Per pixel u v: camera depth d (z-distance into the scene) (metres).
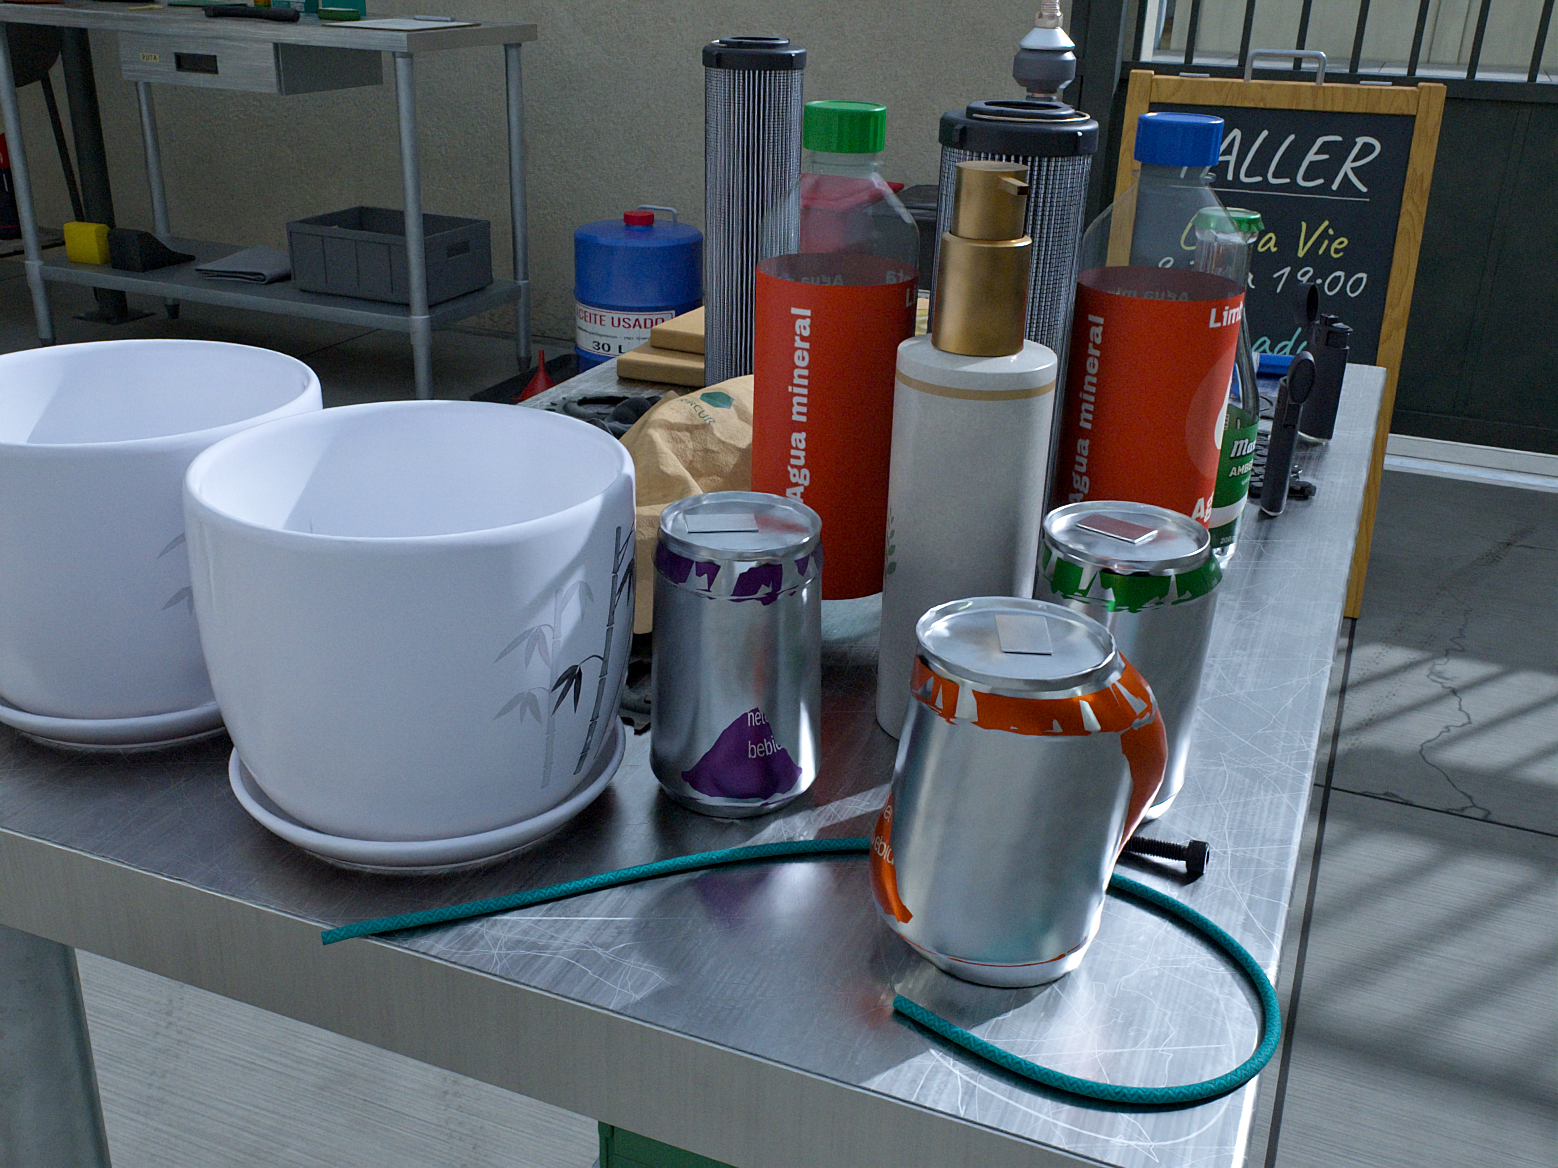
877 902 0.449
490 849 0.476
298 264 3.823
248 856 0.488
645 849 0.498
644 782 0.537
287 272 3.974
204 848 0.492
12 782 0.525
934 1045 0.415
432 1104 1.567
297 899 0.468
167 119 4.717
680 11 3.969
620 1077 0.431
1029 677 0.398
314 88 3.690
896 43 3.786
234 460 0.502
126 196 4.885
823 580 0.626
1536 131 3.281
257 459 0.513
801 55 0.859
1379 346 2.674
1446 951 1.861
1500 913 1.938
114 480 0.495
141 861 0.484
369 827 0.469
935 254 0.588
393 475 0.551
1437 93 2.586
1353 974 1.813
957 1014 0.427
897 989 0.436
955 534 0.529
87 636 0.515
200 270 3.964
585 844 0.500
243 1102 1.563
